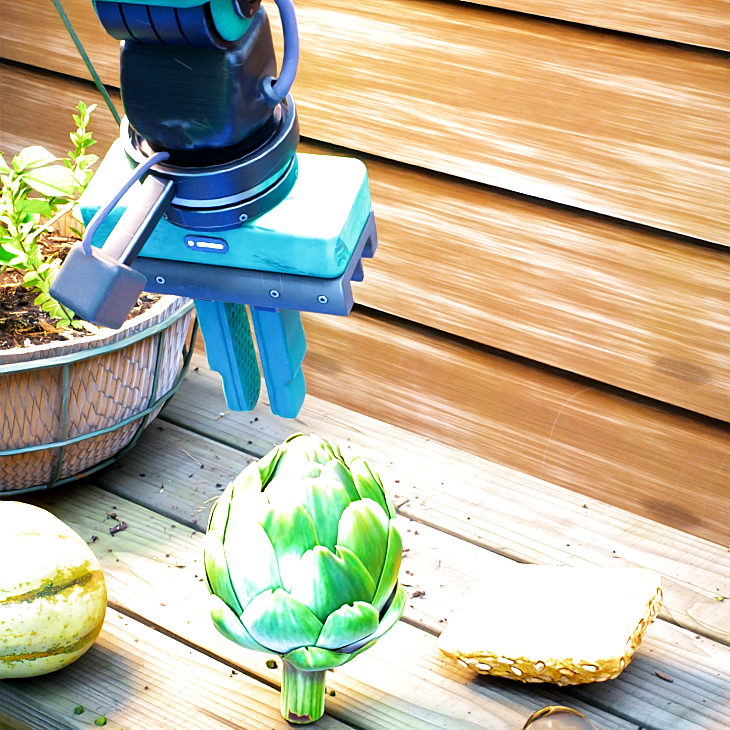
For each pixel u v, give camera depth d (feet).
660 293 3.858
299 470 2.926
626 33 3.731
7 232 4.045
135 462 4.034
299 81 4.304
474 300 4.169
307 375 4.602
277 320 2.596
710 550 3.705
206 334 2.660
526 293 4.074
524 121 3.931
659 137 3.733
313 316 4.547
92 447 3.728
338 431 4.178
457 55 4.005
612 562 3.660
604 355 3.979
